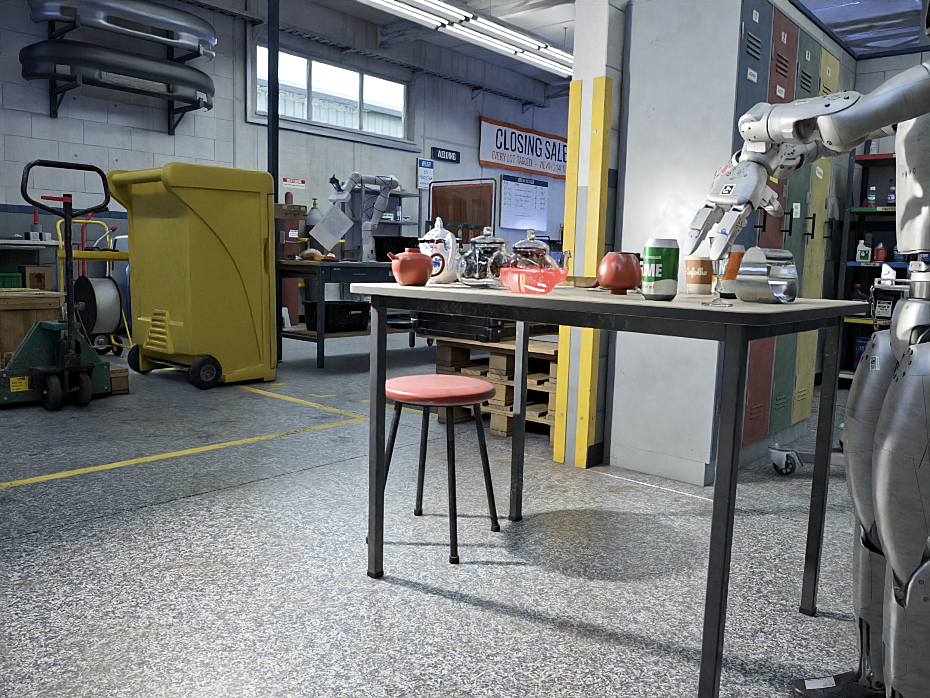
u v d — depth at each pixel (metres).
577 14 2.768
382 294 1.674
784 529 2.276
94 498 2.361
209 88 7.067
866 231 5.169
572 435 2.924
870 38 8.737
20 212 6.355
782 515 2.406
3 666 1.392
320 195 8.743
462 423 3.625
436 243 1.836
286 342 6.725
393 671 1.429
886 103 0.997
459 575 1.877
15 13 6.158
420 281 1.696
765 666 1.483
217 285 4.316
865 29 8.641
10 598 1.665
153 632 1.542
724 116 2.544
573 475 2.795
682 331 1.255
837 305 1.426
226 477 2.632
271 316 4.586
